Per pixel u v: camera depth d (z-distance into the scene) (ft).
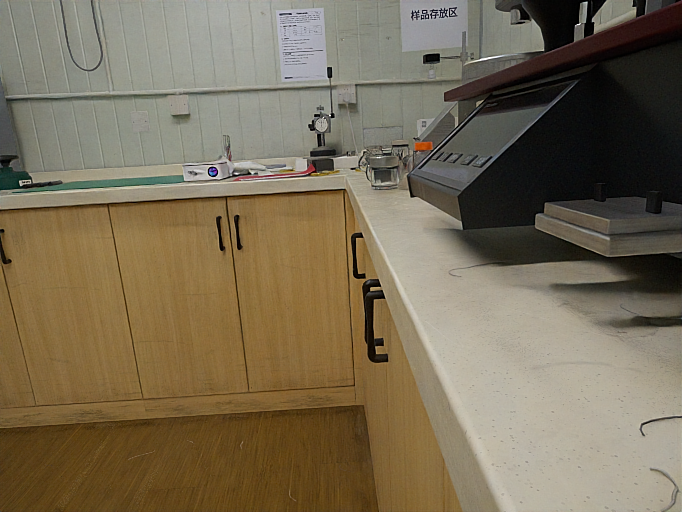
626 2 3.636
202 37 6.888
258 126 7.216
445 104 7.204
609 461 0.551
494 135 1.411
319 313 5.691
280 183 5.212
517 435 0.608
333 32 6.915
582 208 0.874
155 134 7.208
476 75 1.978
